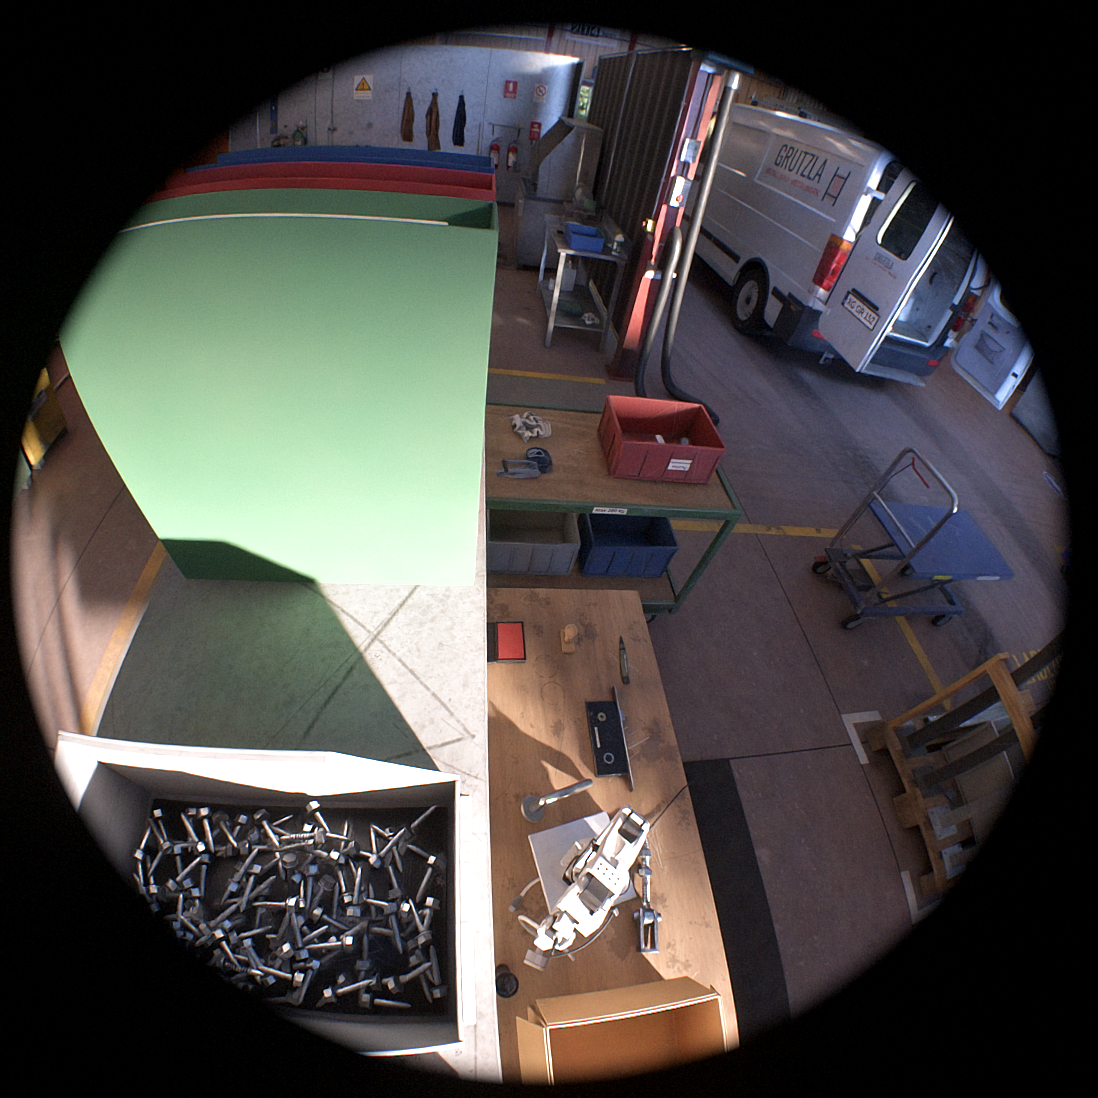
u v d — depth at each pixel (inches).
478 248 9.24
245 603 16.38
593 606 48.88
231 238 8.41
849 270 138.80
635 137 143.53
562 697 41.77
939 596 110.64
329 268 9.20
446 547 16.48
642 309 138.42
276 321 9.91
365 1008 9.30
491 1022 9.83
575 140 172.63
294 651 15.53
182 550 15.37
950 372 239.06
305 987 8.92
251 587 16.85
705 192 107.01
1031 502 157.37
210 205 9.85
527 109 256.41
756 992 53.17
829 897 62.70
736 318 205.17
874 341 129.13
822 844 68.11
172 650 14.72
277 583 17.15
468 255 9.33
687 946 30.18
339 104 239.92
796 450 144.36
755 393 166.01
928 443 168.01
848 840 68.83
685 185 109.76
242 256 8.73
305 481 13.61
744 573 104.93
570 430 72.20
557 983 27.84
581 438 71.24
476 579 18.69
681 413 71.26
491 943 11.08
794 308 163.39
